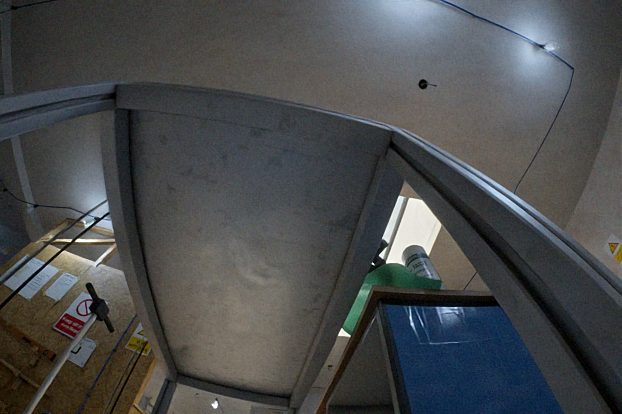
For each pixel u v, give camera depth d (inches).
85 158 72.64
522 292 3.32
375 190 13.56
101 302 34.63
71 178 76.19
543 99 61.85
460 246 5.43
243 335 21.76
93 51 55.69
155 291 19.58
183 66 61.10
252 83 64.18
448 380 13.24
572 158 70.23
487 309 19.78
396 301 19.91
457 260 91.05
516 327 3.21
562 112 62.92
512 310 3.42
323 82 64.18
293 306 19.62
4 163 78.98
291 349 22.60
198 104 11.40
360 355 23.07
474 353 15.27
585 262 2.57
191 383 26.46
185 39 57.55
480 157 72.37
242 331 21.46
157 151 13.94
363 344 22.13
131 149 13.83
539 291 3.18
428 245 90.80
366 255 15.37
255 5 54.30
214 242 16.90
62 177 75.88
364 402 29.37
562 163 71.47
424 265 26.42
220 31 57.21
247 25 56.81
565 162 71.20
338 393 27.62
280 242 16.79
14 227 99.44
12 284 44.94
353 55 60.70
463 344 16.07
